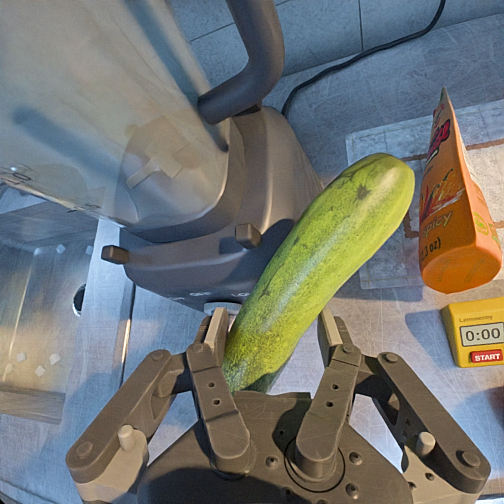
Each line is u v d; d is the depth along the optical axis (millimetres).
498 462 256
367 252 154
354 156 402
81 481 91
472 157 343
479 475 83
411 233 344
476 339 267
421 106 391
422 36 424
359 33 450
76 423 451
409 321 320
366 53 445
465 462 87
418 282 325
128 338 464
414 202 353
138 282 280
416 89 402
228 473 87
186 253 249
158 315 448
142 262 265
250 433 101
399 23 434
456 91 379
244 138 265
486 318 262
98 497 94
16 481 462
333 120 437
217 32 453
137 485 91
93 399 453
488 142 341
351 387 112
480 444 266
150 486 85
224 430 93
